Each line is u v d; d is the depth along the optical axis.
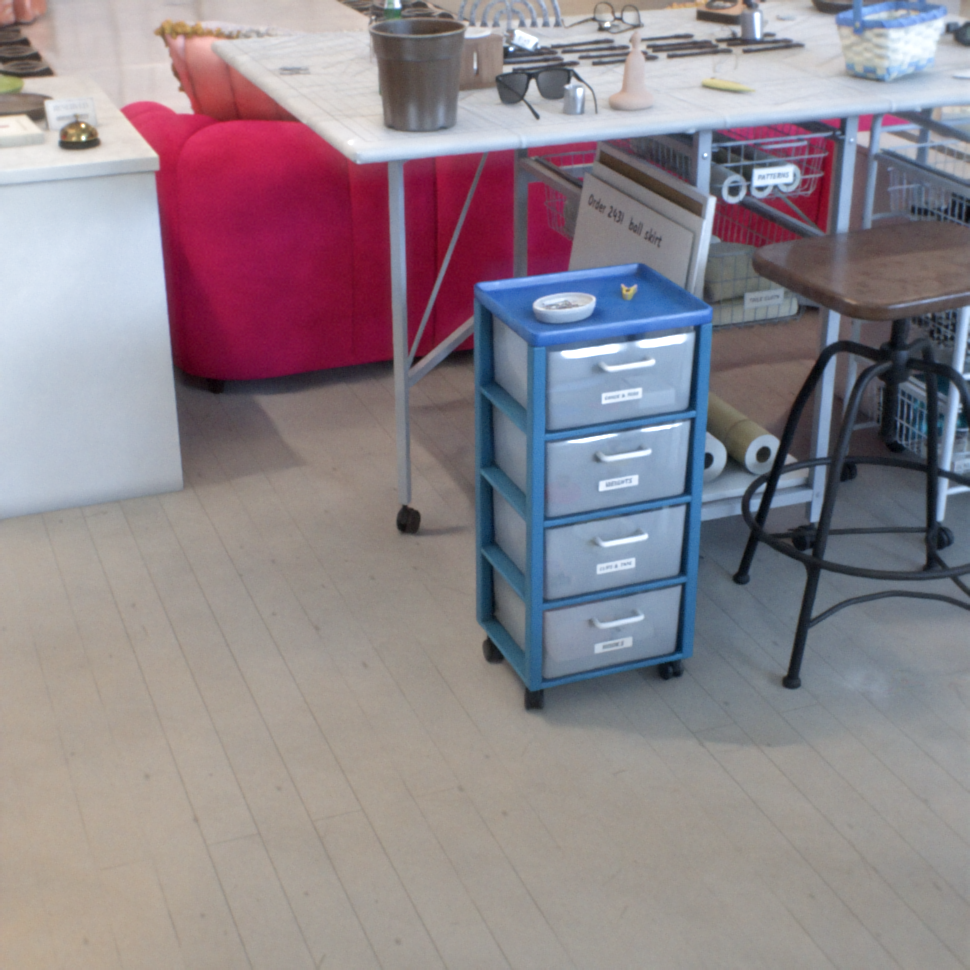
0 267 3.287
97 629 3.078
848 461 3.191
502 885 2.402
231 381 4.223
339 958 2.262
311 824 2.535
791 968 2.241
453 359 4.363
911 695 2.864
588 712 2.818
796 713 2.813
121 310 3.413
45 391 3.423
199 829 2.525
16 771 2.665
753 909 2.352
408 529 3.414
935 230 2.921
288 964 2.251
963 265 2.735
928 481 3.138
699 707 2.831
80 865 2.446
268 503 3.568
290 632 3.066
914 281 2.659
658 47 3.328
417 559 3.330
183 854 2.469
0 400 3.396
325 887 2.399
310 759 2.693
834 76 3.065
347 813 2.560
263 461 3.769
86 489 3.544
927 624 3.087
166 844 2.491
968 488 3.342
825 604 3.157
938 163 3.423
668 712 2.817
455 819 2.546
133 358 3.465
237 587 3.225
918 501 3.569
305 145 3.889
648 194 3.027
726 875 2.421
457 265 4.142
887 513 3.516
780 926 2.319
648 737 2.748
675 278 2.928
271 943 2.290
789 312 3.108
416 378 3.329
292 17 9.297
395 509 3.540
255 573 3.277
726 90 2.954
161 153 3.908
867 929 2.313
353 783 2.632
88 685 2.900
